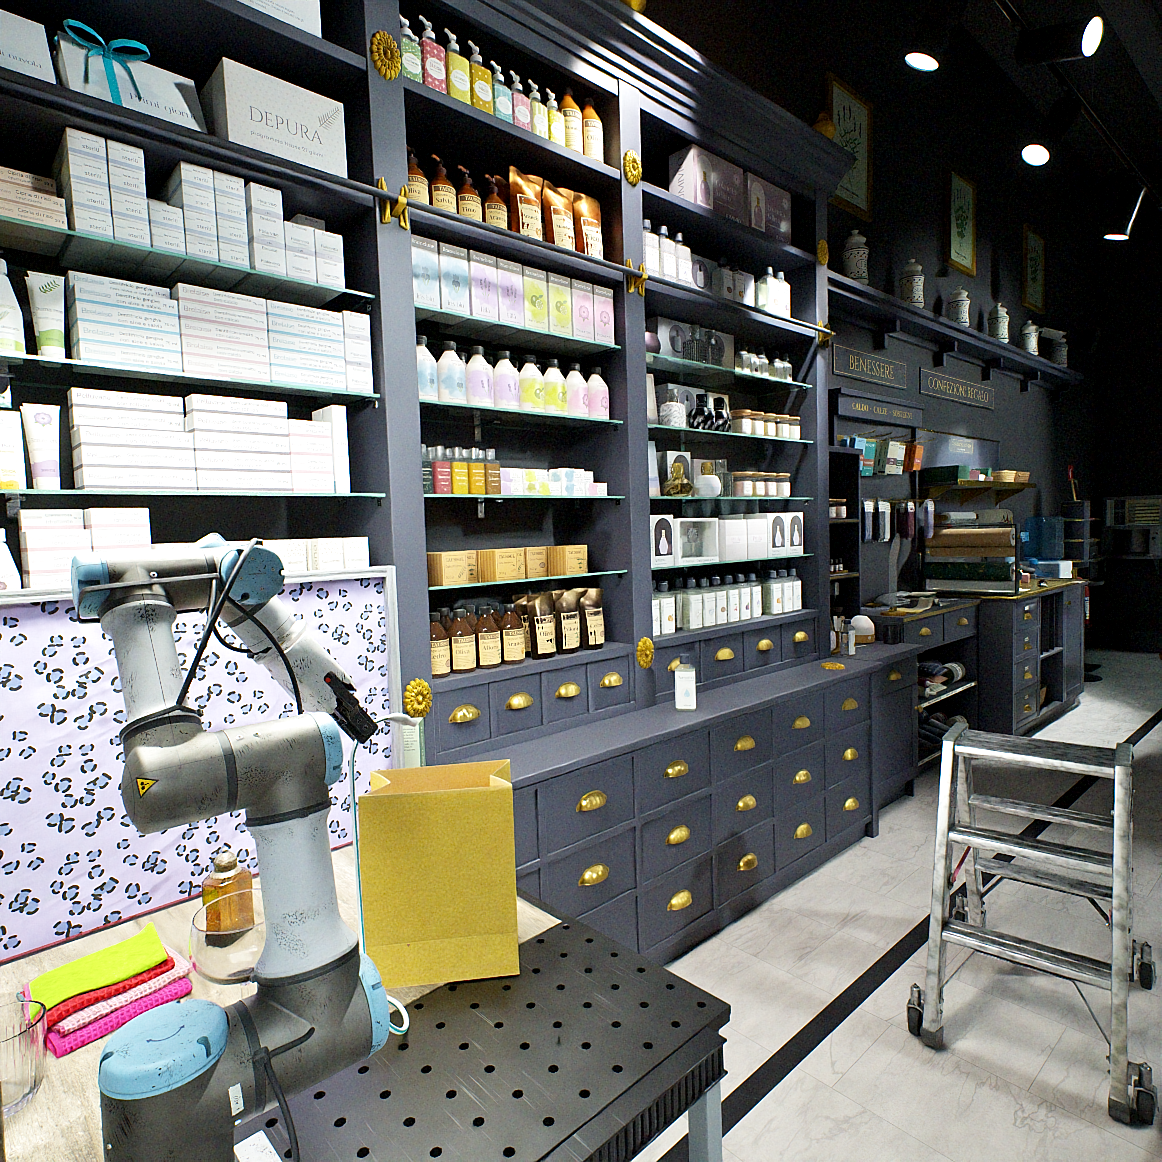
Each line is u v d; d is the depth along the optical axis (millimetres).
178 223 1548
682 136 2707
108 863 1189
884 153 4306
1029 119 5930
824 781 2940
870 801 3211
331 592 1430
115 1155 558
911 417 4482
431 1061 858
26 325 1599
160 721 637
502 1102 793
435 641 1987
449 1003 961
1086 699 5509
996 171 5493
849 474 3809
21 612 1104
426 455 2070
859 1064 1893
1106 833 3207
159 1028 599
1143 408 7210
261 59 1734
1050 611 4927
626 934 2177
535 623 2233
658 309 2713
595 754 2032
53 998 941
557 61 2185
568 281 2282
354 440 1974
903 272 4357
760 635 2994
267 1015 629
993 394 5569
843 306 3902
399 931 994
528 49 2120
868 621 3701
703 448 3186
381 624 1505
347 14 1834
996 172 5494
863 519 3912
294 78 1807
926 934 2468
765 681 2888
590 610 2386
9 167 1575
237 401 1633
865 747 3170
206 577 732
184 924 1181
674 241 2655
